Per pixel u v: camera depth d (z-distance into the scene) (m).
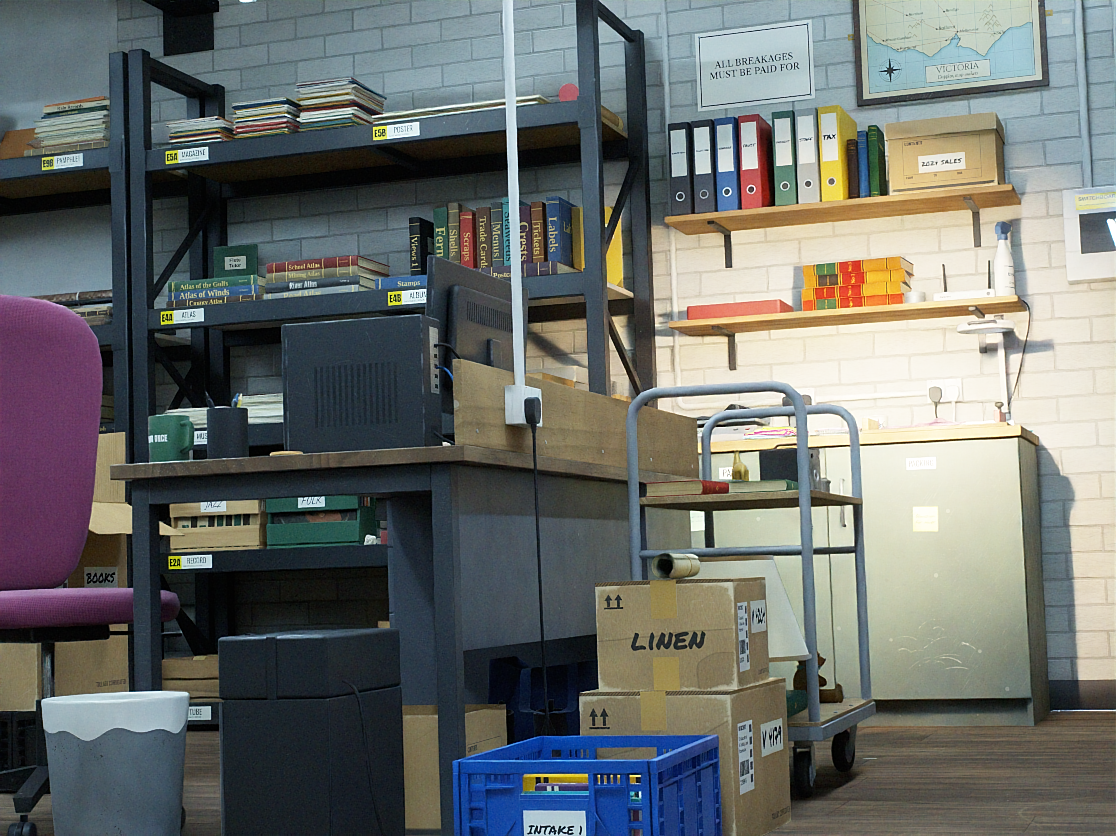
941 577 5.839
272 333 7.241
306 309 6.584
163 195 7.435
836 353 6.607
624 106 6.919
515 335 3.813
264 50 7.415
